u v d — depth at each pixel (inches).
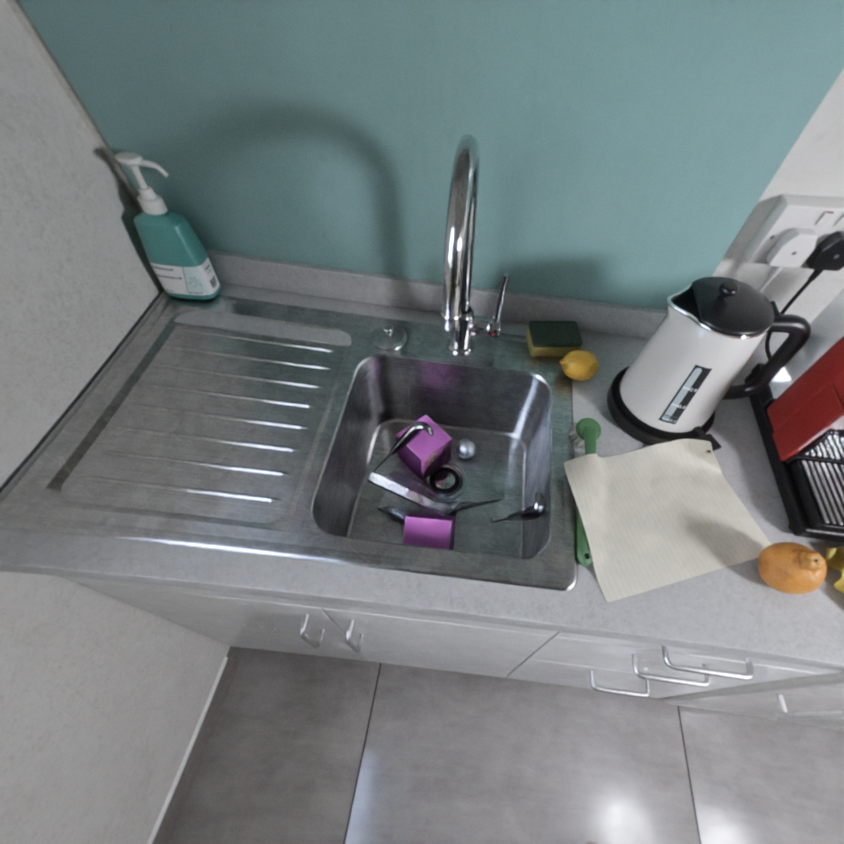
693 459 28.04
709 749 51.09
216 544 22.98
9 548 22.40
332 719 49.74
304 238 30.64
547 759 49.27
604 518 25.40
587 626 22.29
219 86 24.19
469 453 33.98
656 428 27.86
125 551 22.65
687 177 25.29
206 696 46.77
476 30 21.22
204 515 24.11
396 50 22.08
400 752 48.59
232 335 31.24
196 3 21.85
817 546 25.71
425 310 34.05
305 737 48.72
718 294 23.15
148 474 25.17
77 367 27.45
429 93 23.25
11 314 23.80
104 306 28.79
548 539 24.69
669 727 51.87
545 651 33.73
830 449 26.98
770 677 32.21
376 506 32.33
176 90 24.64
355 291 33.24
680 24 20.58
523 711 51.51
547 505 26.37
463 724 50.38
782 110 22.73
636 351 33.41
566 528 24.97
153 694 38.42
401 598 22.34
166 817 42.89
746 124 23.22
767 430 28.81
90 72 24.67
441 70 22.47
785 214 25.53
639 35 20.91
